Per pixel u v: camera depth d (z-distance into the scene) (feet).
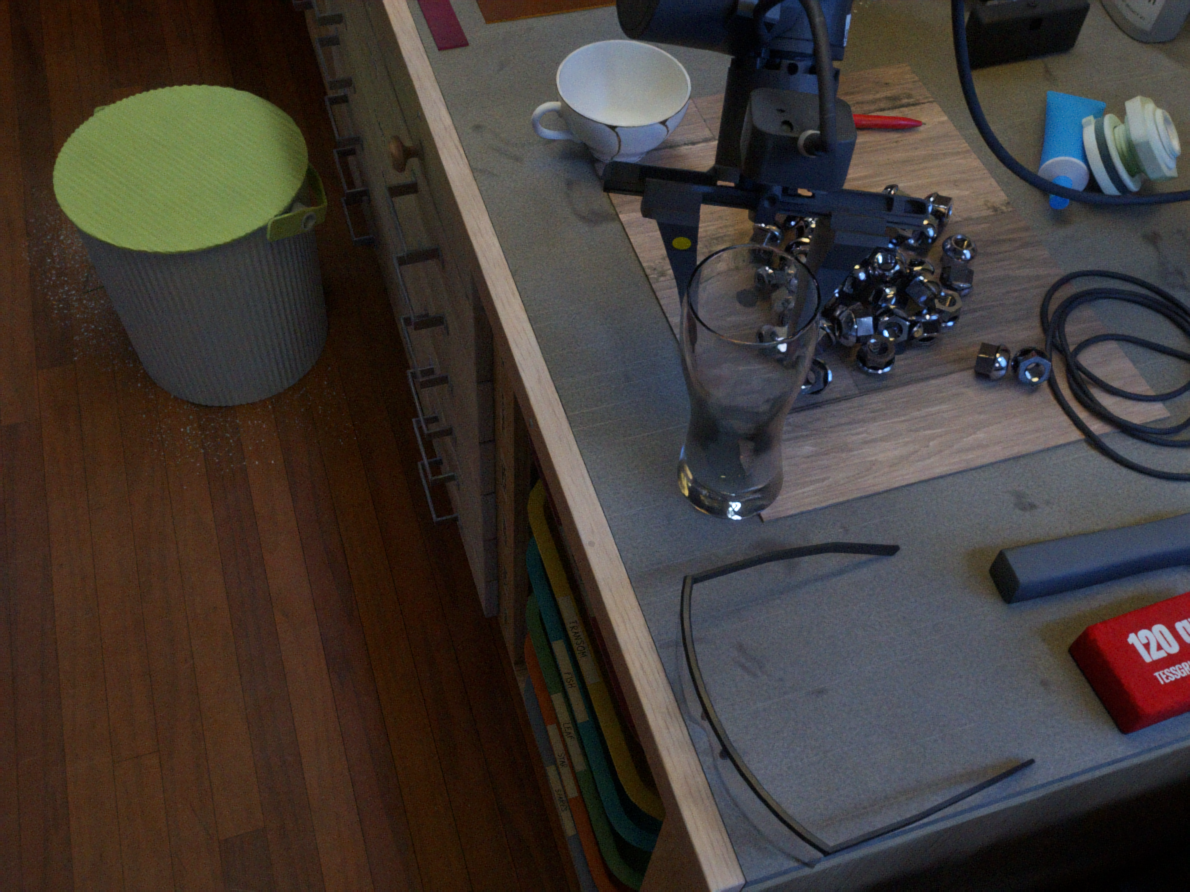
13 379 5.956
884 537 2.226
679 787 1.919
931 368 2.466
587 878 4.253
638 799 3.003
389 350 6.212
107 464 5.692
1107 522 2.276
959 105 3.003
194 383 5.761
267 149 5.320
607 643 2.163
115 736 4.910
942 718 2.017
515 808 4.831
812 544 2.207
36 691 5.005
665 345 2.474
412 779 4.876
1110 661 2.000
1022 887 3.618
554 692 3.912
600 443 2.315
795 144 1.641
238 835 4.704
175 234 4.983
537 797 4.863
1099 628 2.034
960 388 2.438
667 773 1.933
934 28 3.192
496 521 4.349
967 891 3.272
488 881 4.656
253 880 4.607
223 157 5.279
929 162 2.851
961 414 2.398
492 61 2.997
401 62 3.039
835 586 2.157
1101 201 2.272
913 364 2.469
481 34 3.060
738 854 1.862
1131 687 1.972
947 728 2.007
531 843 4.752
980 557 2.212
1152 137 2.639
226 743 4.920
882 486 2.281
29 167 6.855
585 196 2.726
